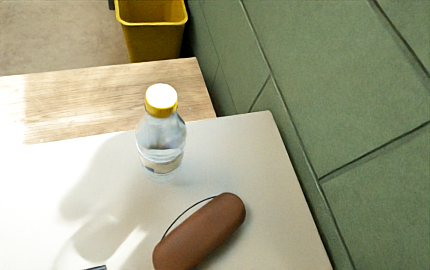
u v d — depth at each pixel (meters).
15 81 0.760
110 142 0.441
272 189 0.462
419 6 0.266
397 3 0.287
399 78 0.298
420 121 0.283
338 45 0.376
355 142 0.375
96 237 0.376
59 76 0.795
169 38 1.099
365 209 0.377
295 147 0.526
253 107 0.686
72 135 0.724
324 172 0.452
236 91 0.782
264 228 0.429
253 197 0.448
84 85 0.798
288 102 0.524
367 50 0.332
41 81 0.776
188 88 0.870
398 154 0.314
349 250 0.423
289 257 0.417
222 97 0.917
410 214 0.312
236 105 0.801
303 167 0.510
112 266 0.364
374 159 0.349
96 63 1.366
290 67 0.498
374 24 0.317
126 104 0.799
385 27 0.304
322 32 0.403
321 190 0.468
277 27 0.519
